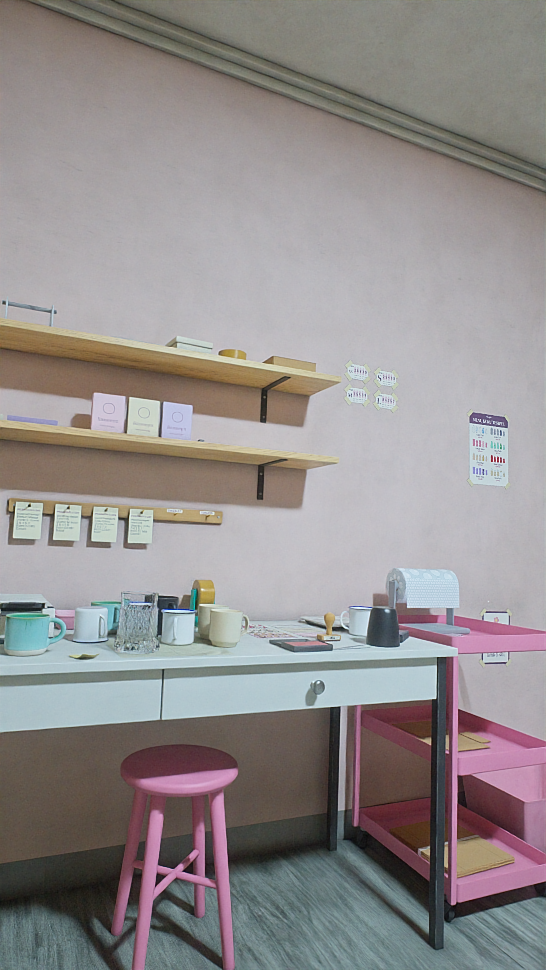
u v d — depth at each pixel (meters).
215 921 1.638
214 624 1.485
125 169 1.996
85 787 1.801
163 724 1.908
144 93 2.043
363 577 2.244
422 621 2.271
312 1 1.946
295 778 2.074
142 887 1.405
